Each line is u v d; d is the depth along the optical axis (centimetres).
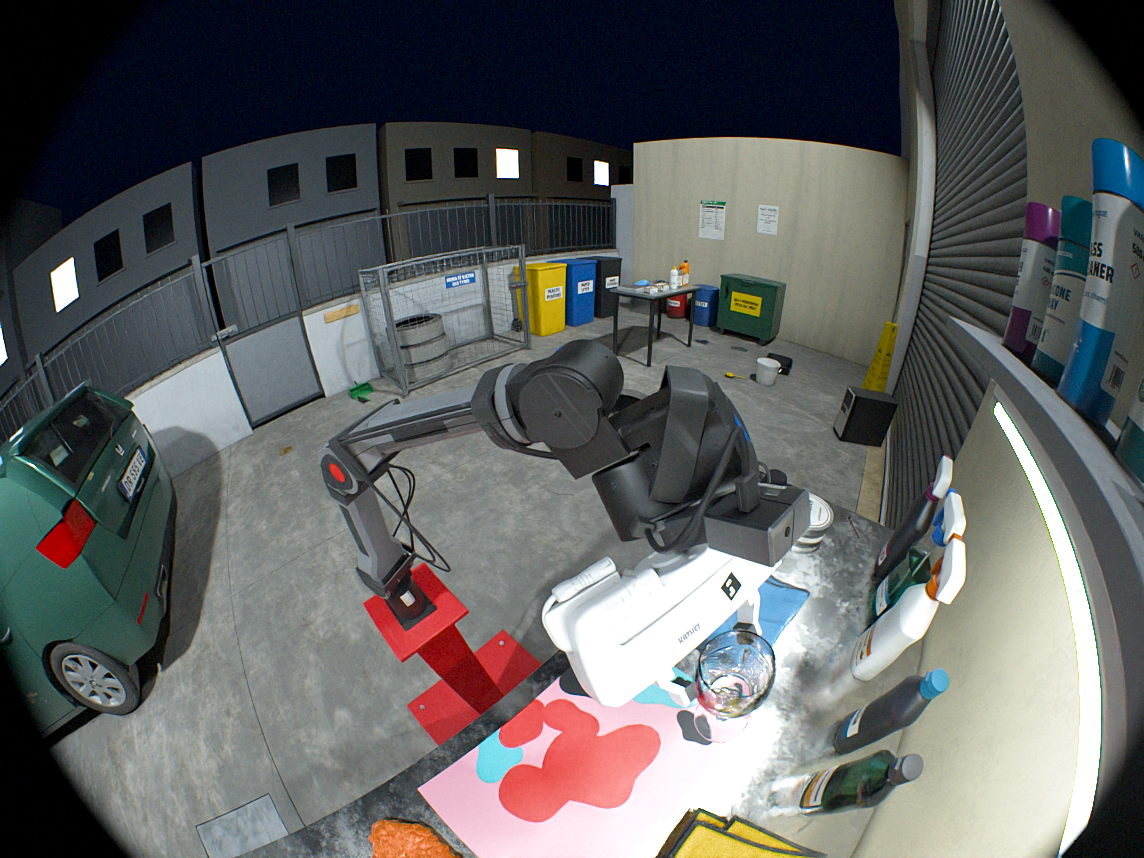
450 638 62.4
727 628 46.8
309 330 288.0
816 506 66.6
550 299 444.4
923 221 198.6
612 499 23.6
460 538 177.4
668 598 22.3
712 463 19.7
